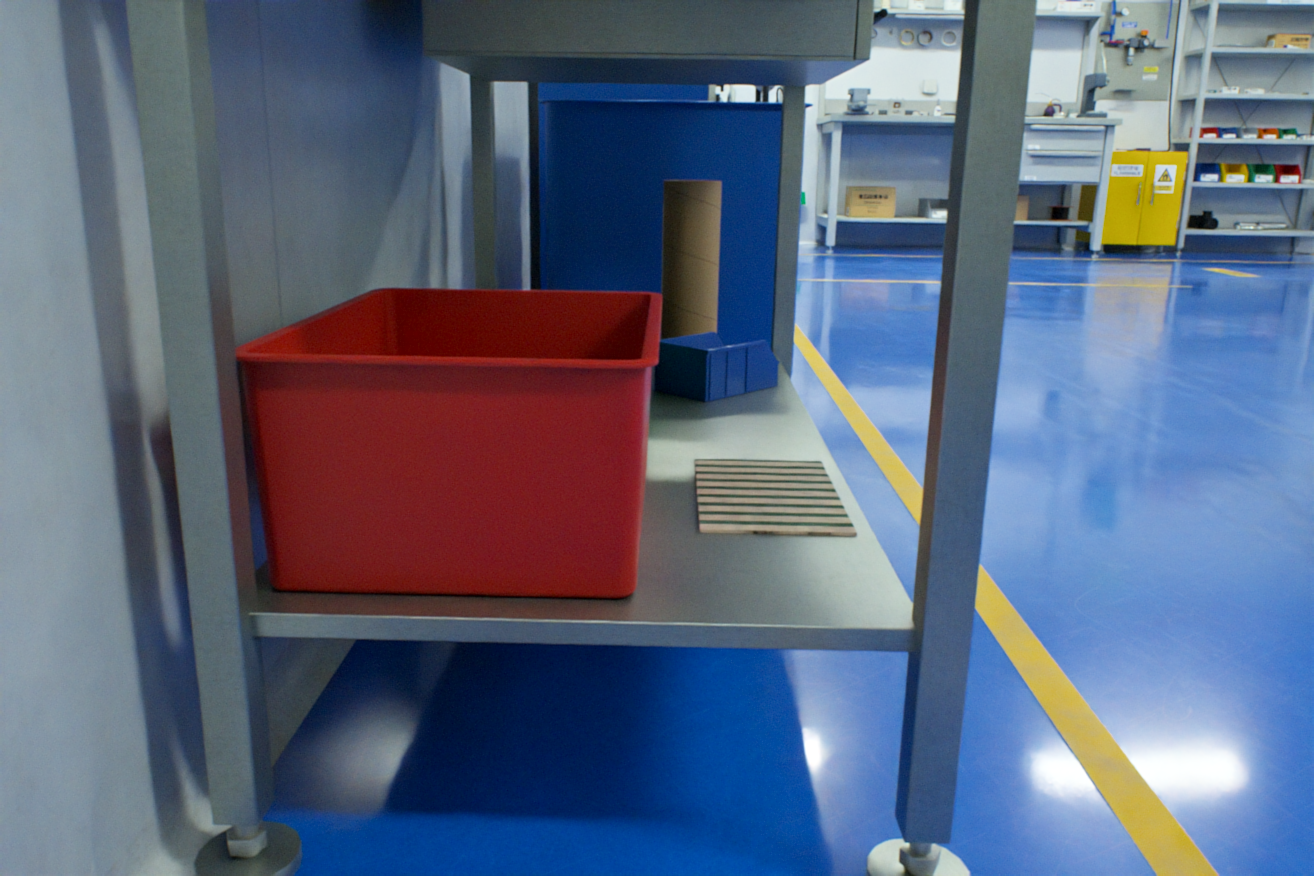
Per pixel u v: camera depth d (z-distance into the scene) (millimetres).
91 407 709
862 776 958
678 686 1117
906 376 2776
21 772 639
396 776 947
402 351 1146
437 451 766
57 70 662
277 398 757
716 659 1179
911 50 6940
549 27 1289
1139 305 4294
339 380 752
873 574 858
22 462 634
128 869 770
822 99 7012
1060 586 1400
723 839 866
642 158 1974
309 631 770
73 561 691
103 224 720
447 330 1140
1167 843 867
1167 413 2402
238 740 774
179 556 842
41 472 654
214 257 697
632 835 869
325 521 784
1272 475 1926
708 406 1439
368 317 1068
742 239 2009
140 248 770
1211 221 6910
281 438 766
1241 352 3223
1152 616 1311
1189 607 1339
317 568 795
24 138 630
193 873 814
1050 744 1016
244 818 791
